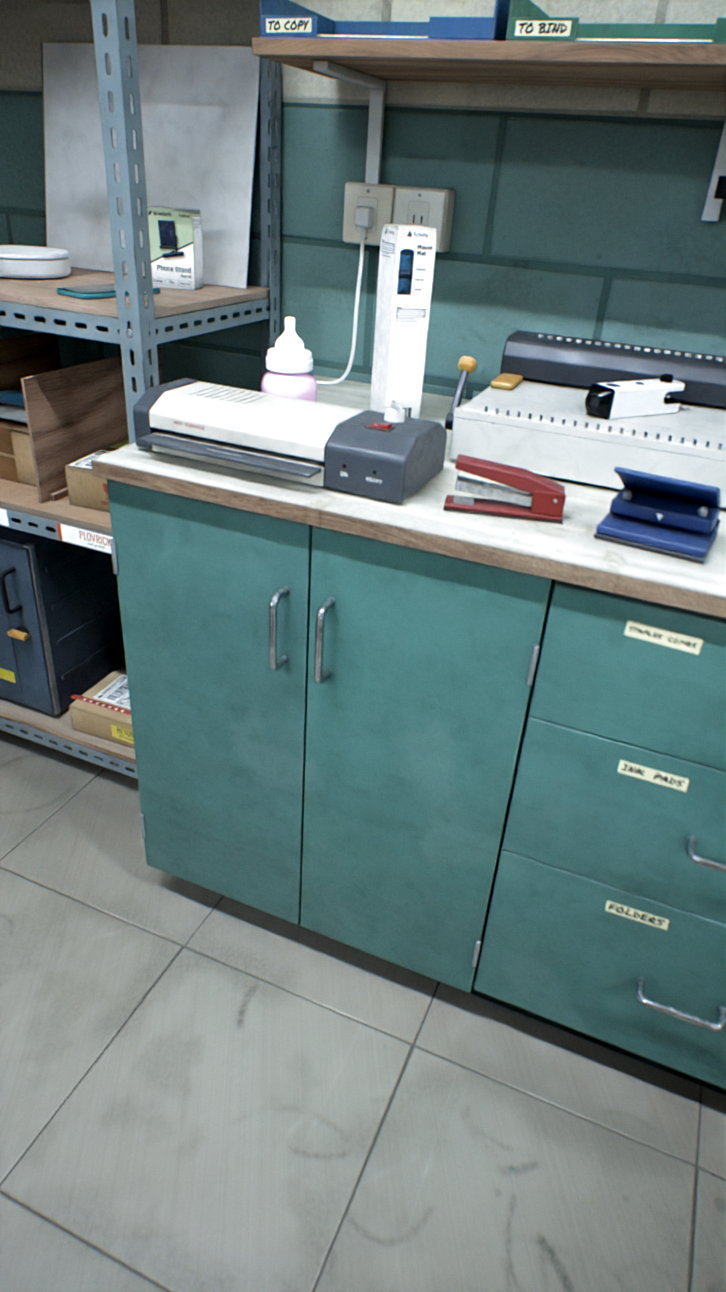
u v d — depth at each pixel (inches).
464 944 44.95
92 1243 37.30
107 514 53.87
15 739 68.90
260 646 41.10
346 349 57.47
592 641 33.73
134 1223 38.09
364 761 41.80
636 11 42.81
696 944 38.61
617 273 48.67
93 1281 36.01
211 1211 38.73
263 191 54.05
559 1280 37.17
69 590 62.65
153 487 38.41
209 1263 36.89
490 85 46.88
